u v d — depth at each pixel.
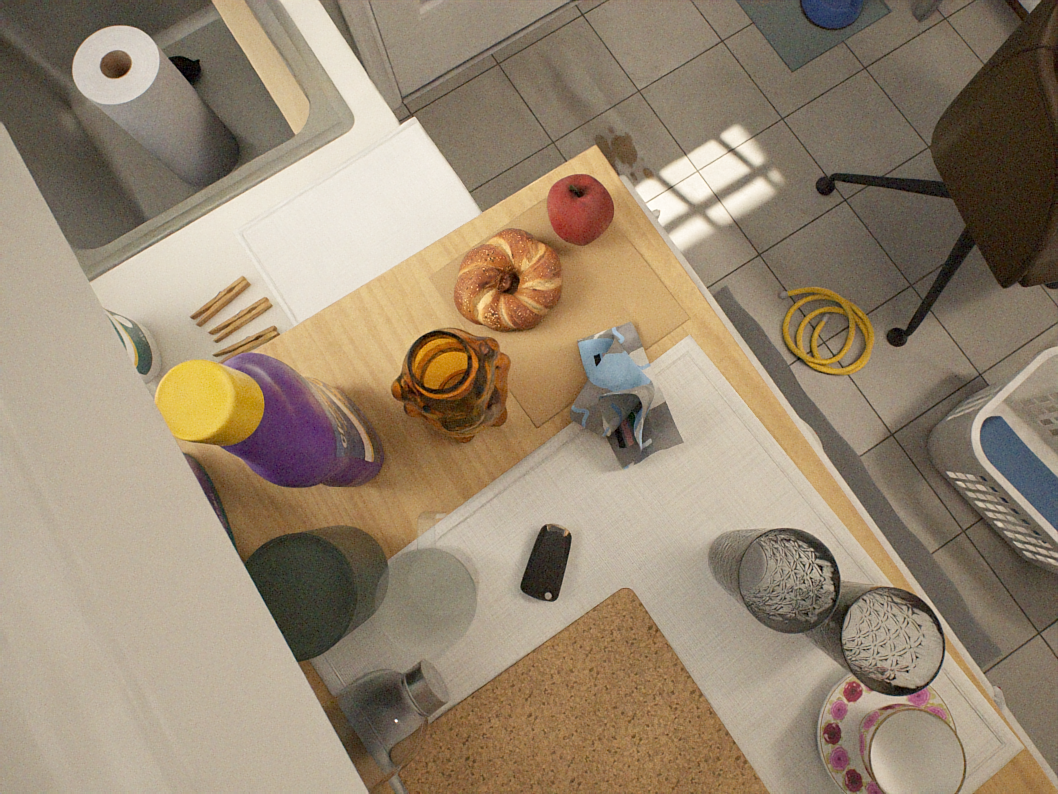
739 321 1.682
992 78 1.118
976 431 1.371
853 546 0.588
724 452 0.603
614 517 0.594
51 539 0.108
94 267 0.760
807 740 0.562
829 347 1.679
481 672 0.572
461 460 0.604
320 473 0.442
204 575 0.144
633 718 0.562
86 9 0.990
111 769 0.098
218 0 0.866
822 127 1.781
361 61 1.577
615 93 1.801
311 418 0.429
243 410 0.355
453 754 0.558
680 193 1.751
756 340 1.673
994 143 1.136
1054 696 1.536
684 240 1.729
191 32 1.100
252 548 0.591
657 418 0.597
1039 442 1.632
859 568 0.585
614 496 0.597
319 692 0.570
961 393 1.657
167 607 0.125
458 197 0.770
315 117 0.793
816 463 0.602
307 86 0.800
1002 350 1.675
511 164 1.767
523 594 0.583
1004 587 1.579
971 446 1.370
